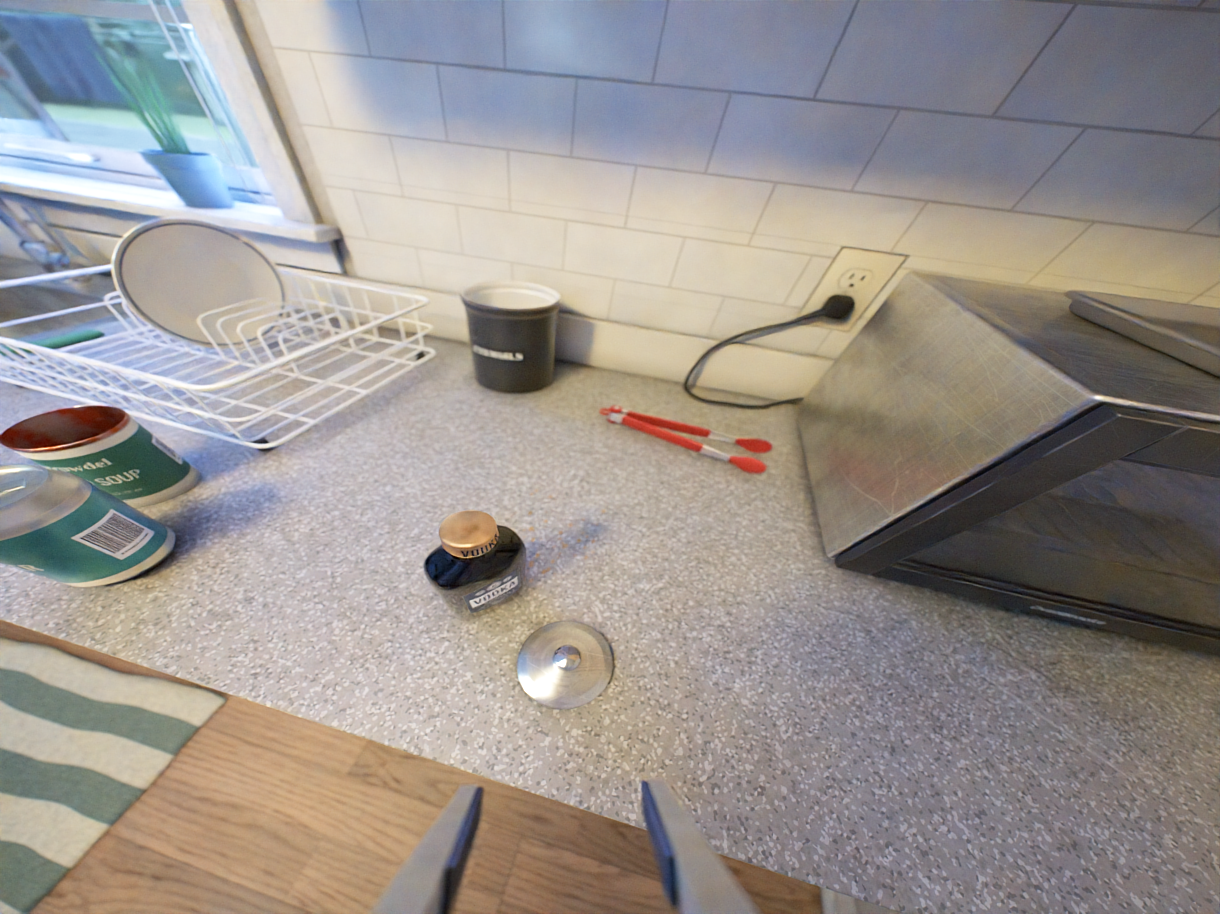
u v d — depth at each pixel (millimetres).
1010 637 329
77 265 690
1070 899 209
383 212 546
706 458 486
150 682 897
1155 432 182
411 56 406
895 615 336
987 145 357
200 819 738
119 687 884
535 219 504
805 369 567
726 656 295
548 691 259
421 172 493
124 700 866
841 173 396
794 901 726
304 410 487
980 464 238
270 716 873
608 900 706
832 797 234
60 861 679
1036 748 265
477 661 276
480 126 439
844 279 470
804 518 419
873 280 464
